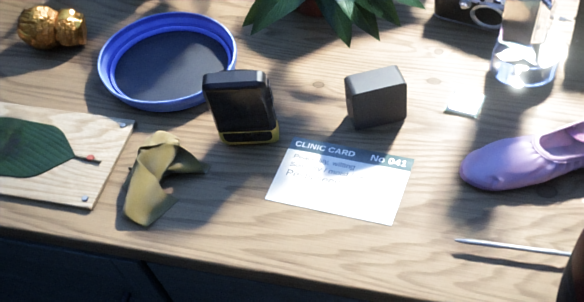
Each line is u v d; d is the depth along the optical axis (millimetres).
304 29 1122
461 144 976
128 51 1128
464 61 1056
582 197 914
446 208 924
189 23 1134
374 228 918
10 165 1017
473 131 986
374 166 968
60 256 1008
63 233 958
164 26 1141
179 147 975
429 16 1112
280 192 960
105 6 1194
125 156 1019
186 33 1139
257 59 1097
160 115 1054
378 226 919
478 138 979
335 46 1096
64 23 1102
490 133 981
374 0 996
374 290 872
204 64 1095
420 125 1000
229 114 943
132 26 1123
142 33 1137
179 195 974
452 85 1033
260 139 991
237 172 985
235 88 897
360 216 928
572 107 992
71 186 989
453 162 961
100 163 1006
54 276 1108
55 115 1063
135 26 1126
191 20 1130
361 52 1085
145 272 991
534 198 920
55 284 1143
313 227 927
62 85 1105
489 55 1058
